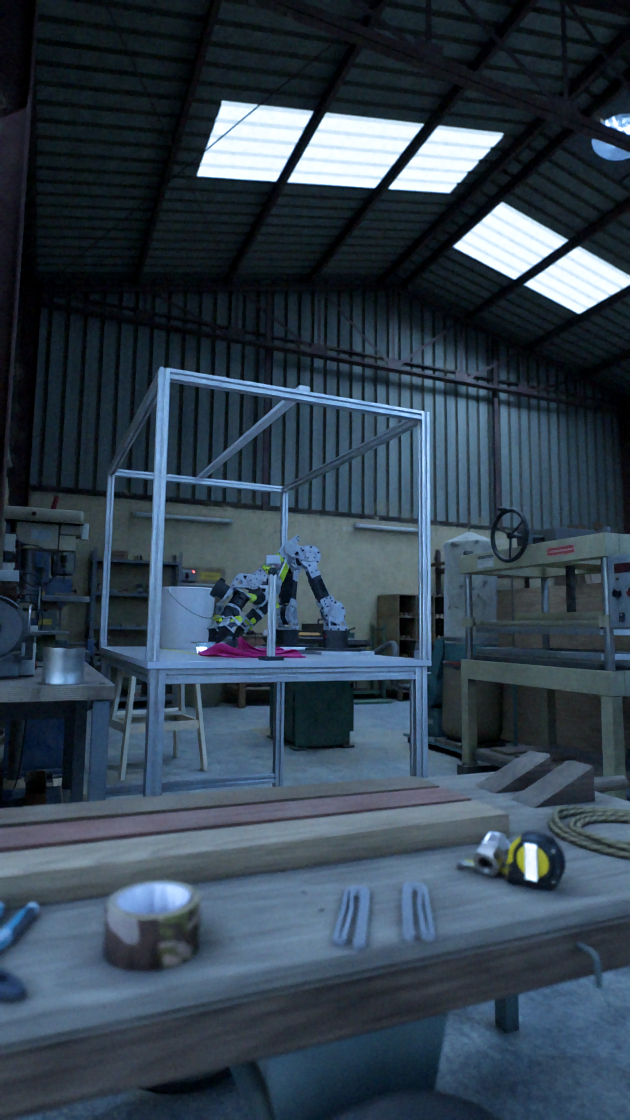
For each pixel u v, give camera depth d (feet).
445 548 16.482
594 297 29.685
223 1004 2.077
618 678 10.221
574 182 23.879
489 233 27.286
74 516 11.560
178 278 27.533
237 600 7.687
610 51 18.681
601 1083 4.363
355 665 6.409
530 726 16.360
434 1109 2.131
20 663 5.819
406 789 4.095
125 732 12.913
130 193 21.264
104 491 25.692
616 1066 4.537
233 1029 2.077
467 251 28.622
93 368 26.036
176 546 26.254
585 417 36.107
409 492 31.137
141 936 2.132
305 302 30.019
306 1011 2.173
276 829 3.222
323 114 18.628
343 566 29.029
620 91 19.769
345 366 30.494
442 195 25.053
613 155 22.743
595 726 14.444
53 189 20.329
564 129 21.844
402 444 31.260
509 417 34.022
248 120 18.957
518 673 12.120
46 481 24.932
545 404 34.995
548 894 2.795
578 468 35.510
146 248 23.869
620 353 33.257
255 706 25.028
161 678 5.690
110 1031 1.942
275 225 24.940
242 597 7.692
